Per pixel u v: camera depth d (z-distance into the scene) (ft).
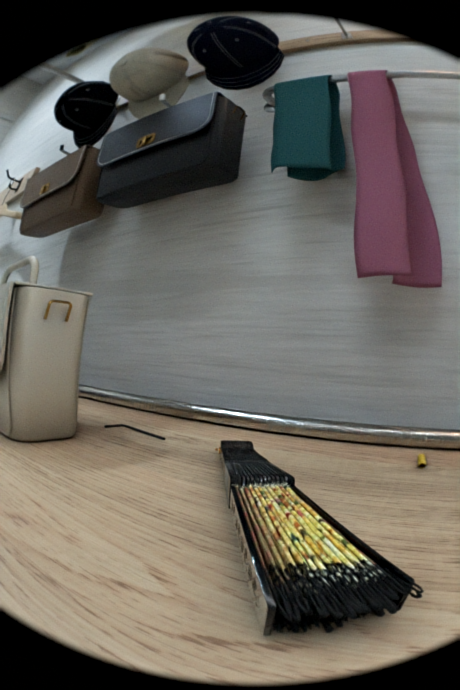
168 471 0.799
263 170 1.554
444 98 1.120
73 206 1.685
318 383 1.389
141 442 1.050
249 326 1.536
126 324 1.868
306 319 1.426
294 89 1.243
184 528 0.504
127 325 1.864
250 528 0.412
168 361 1.720
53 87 3.615
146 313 1.805
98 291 2.002
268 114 1.565
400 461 0.944
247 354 1.533
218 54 1.288
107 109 1.950
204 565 0.389
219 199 1.654
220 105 1.237
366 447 1.129
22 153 3.229
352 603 0.223
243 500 0.557
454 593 0.272
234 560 0.410
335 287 1.379
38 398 0.871
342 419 1.337
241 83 1.511
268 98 1.447
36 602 0.217
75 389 0.994
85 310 1.018
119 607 0.257
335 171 1.266
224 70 1.488
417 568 0.359
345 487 0.740
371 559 0.324
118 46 2.859
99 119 2.002
